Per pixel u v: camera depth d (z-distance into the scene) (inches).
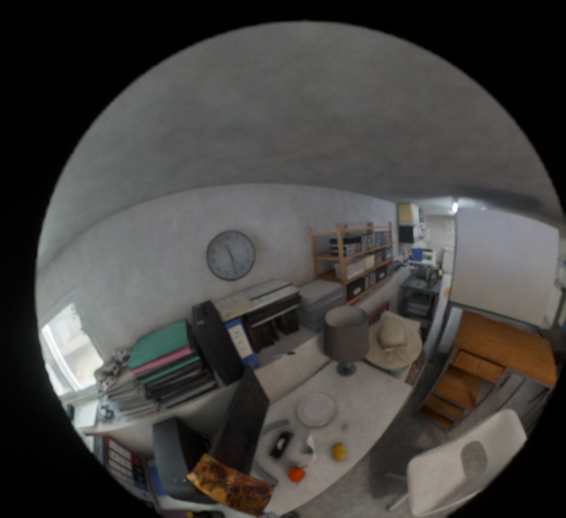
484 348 19.55
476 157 10.19
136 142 4.70
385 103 7.52
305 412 28.81
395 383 30.99
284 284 36.95
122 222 15.95
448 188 35.40
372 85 5.15
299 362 35.72
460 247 37.51
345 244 40.30
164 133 6.42
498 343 17.85
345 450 18.10
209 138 11.31
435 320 86.63
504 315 26.06
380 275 57.36
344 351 30.37
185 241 26.89
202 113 6.61
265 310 31.14
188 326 26.20
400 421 38.18
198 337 20.32
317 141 17.88
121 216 15.37
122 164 5.81
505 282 24.64
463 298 40.99
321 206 48.51
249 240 34.75
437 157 17.09
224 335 23.21
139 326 22.08
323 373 39.41
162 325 26.00
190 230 27.04
